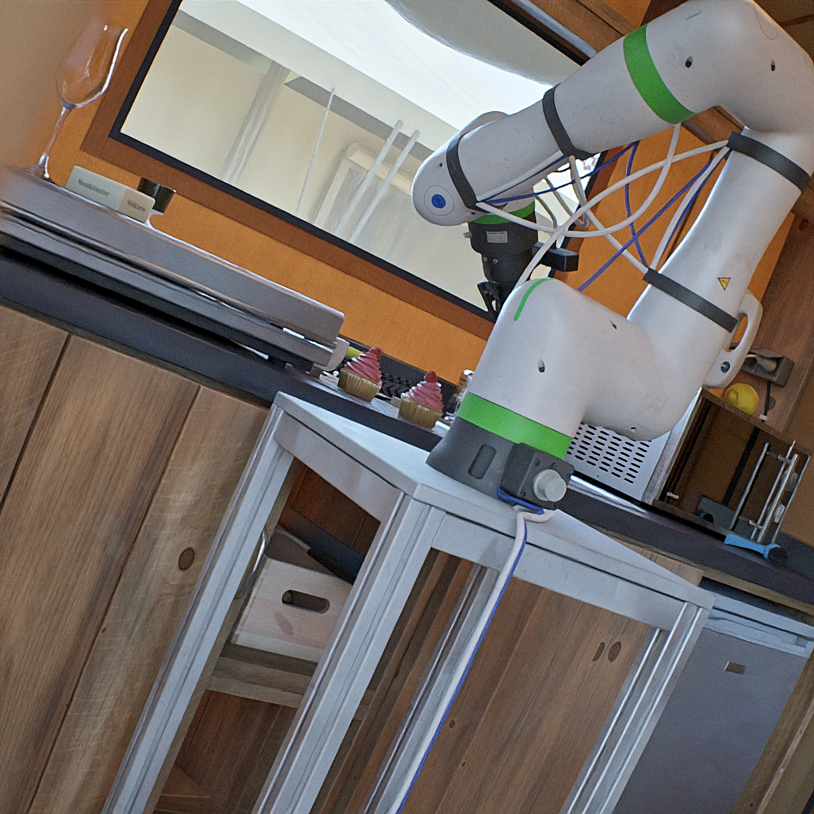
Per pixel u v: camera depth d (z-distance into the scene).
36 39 0.051
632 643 2.265
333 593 1.983
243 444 1.688
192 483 1.660
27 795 1.638
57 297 1.488
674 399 1.568
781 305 3.127
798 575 2.740
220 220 2.364
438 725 1.260
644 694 1.389
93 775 1.691
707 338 1.555
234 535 1.590
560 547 1.303
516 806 2.216
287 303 1.763
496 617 2.046
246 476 1.607
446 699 1.252
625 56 1.463
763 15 1.401
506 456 1.440
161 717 1.600
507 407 1.442
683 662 1.402
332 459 1.413
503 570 1.249
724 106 1.479
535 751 2.199
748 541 2.709
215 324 1.726
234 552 1.602
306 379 1.809
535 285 1.462
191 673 1.604
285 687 1.882
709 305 1.543
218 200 2.350
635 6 2.789
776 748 2.725
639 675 1.411
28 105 0.053
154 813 2.033
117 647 1.660
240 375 1.662
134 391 1.576
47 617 1.588
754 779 2.740
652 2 2.693
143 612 1.669
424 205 1.687
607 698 2.271
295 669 1.908
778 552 2.718
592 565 1.324
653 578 1.359
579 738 2.259
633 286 3.026
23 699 1.598
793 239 3.156
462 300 2.736
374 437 1.553
